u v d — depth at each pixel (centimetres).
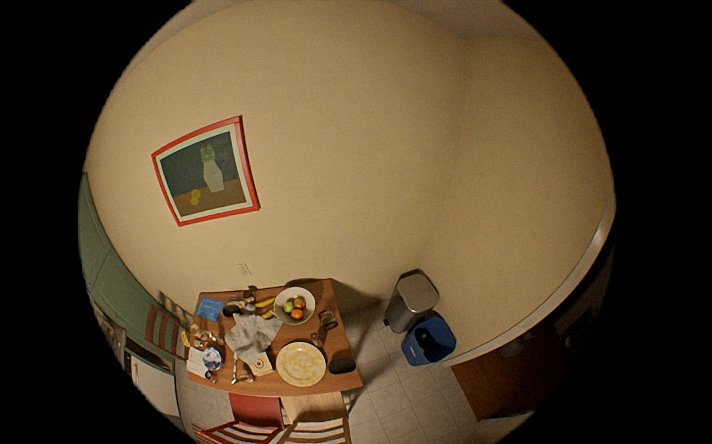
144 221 45.5
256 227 74.6
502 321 53.4
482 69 38.8
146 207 43.2
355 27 33.0
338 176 72.2
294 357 64.2
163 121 29.3
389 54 43.3
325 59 41.1
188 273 75.9
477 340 68.9
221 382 39.6
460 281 92.4
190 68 22.2
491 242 67.6
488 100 46.8
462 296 89.7
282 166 62.4
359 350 123.3
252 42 27.6
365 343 129.2
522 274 46.4
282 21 24.8
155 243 55.2
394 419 59.6
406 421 55.3
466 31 25.5
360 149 67.4
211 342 59.0
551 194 29.6
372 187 80.2
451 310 99.8
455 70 49.3
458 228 92.5
